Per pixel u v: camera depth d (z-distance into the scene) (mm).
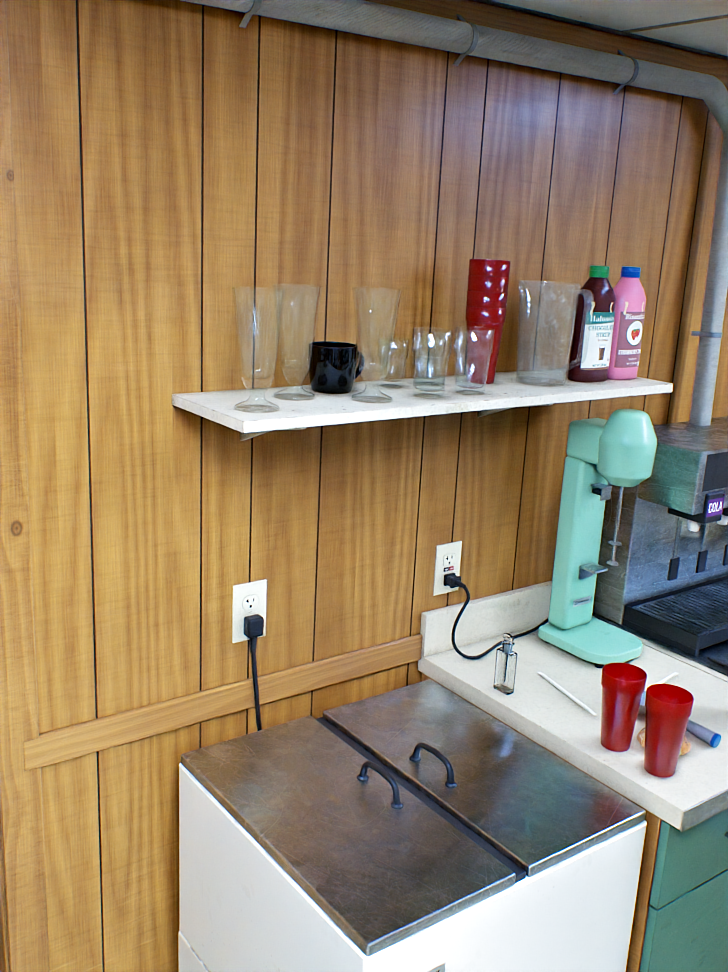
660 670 2133
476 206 1947
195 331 1650
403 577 2075
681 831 1622
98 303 1539
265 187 1662
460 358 2020
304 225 1725
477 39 1756
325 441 1866
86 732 1696
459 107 1863
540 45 1849
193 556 1755
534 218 2048
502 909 1468
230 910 1655
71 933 1795
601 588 2395
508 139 1954
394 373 1926
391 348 1907
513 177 1986
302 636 1949
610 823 1616
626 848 1636
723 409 2625
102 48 1449
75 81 1438
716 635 2221
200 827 1716
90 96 1456
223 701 1855
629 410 2060
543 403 1836
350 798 1650
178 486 1702
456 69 1837
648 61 2118
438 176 1873
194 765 1725
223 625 1830
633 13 1860
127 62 1476
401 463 1994
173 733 1822
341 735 1870
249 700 1892
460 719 1934
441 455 2054
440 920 1395
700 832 1711
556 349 2184
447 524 2114
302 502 1869
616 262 2231
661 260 2324
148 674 1759
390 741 1838
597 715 1919
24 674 1603
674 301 2390
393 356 1914
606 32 2027
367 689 2092
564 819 1621
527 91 1953
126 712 1739
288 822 1575
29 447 1529
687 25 1951
